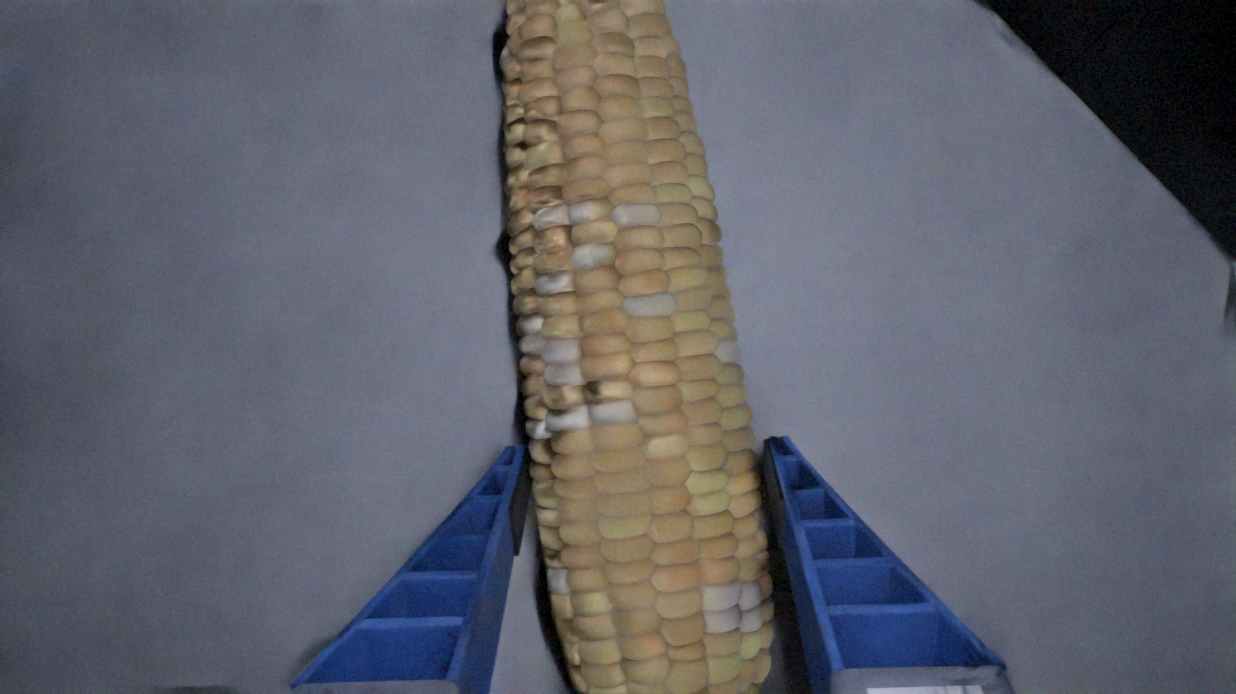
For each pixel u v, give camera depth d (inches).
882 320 8.30
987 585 8.31
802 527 6.02
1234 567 8.31
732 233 8.29
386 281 8.29
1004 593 8.31
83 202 8.29
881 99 8.28
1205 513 8.31
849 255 8.29
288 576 8.31
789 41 8.28
